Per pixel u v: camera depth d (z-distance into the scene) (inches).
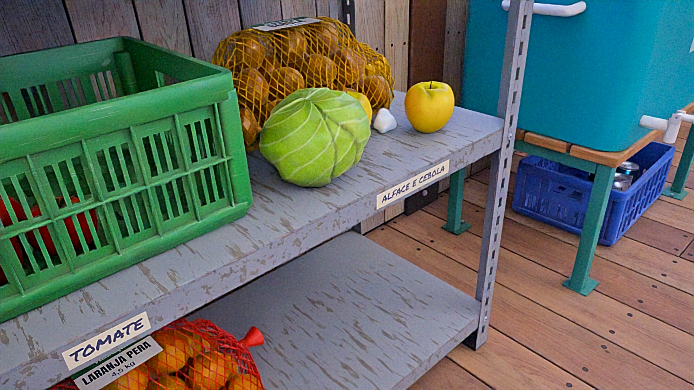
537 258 51.28
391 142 29.68
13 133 15.15
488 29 43.53
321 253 46.82
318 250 47.27
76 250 19.94
